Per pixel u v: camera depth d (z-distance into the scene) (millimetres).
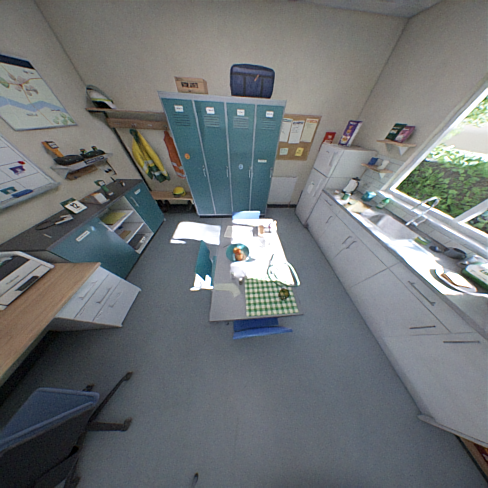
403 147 1419
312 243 2389
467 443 910
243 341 1319
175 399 1036
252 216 1720
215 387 1091
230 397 1056
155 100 1725
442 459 902
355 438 946
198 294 1635
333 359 1251
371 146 1824
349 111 1950
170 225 2574
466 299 837
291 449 904
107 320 1197
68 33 1328
